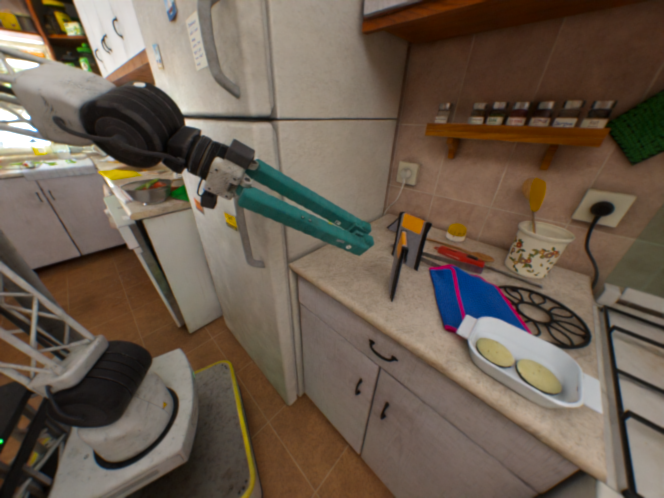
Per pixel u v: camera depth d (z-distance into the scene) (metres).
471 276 0.618
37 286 0.575
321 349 0.831
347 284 0.627
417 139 0.894
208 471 0.742
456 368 0.424
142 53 1.010
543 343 0.430
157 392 0.668
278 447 1.015
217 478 0.728
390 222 0.993
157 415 0.642
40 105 0.264
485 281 0.634
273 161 0.569
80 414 0.507
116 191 1.288
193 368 1.324
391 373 0.593
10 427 0.520
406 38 0.730
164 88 0.813
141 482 0.608
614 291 0.603
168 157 0.310
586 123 0.551
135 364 0.588
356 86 0.680
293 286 0.800
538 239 0.609
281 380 1.036
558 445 0.333
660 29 0.480
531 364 0.417
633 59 0.513
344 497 0.885
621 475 0.334
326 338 0.776
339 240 0.438
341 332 0.696
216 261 1.126
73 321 0.524
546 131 0.580
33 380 0.490
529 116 0.658
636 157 0.541
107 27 1.268
